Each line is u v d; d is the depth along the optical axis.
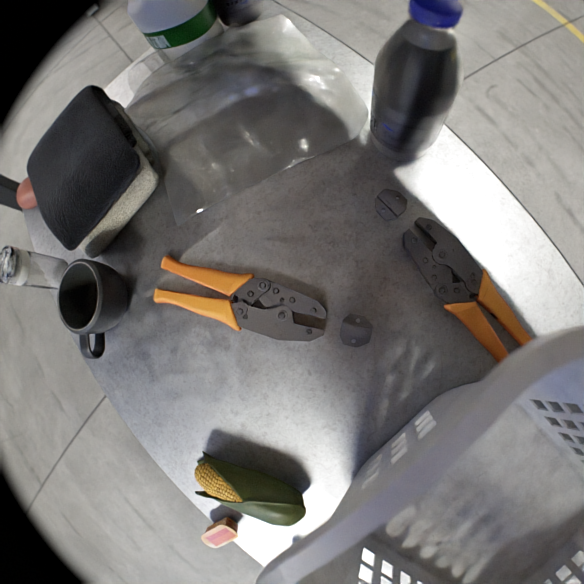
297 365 0.411
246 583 0.674
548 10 0.777
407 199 0.423
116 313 0.374
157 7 0.280
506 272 0.419
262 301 0.405
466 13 0.765
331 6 0.760
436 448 0.177
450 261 0.406
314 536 0.178
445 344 0.414
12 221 0.719
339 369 0.411
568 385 0.274
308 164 0.424
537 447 0.404
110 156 0.324
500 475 0.401
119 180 0.342
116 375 0.407
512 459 0.403
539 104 0.748
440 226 0.408
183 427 0.405
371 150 0.426
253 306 0.414
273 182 0.423
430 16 0.190
